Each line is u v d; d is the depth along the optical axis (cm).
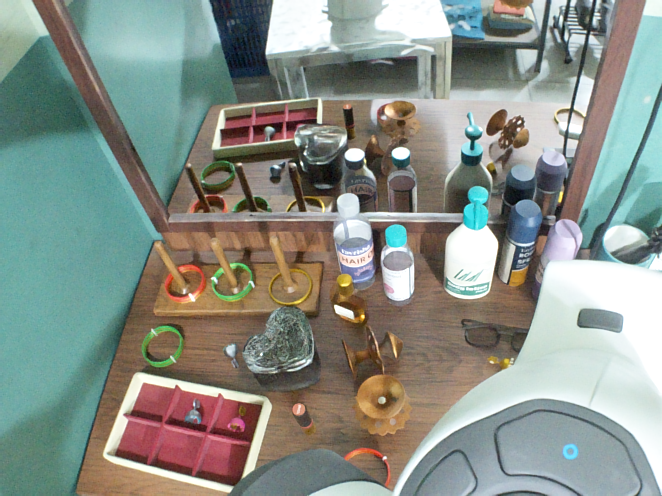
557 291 25.6
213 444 69.3
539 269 75.4
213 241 72.6
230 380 75.2
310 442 69.9
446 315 80.0
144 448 69.1
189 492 66.3
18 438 56.3
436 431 13.4
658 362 22.8
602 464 11.2
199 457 66.7
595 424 12.1
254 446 67.2
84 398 70.7
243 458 68.2
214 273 84.1
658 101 43.6
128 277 83.2
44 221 61.3
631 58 57.5
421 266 85.1
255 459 67.8
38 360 60.7
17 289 56.7
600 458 11.3
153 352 78.1
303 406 65.0
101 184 73.9
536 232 72.0
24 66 54.7
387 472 67.3
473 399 13.9
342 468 22.4
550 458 11.6
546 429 12.0
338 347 77.7
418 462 13.0
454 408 14.3
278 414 72.2
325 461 22.4
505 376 14.9
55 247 63.9
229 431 70.3
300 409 64.8
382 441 69.7
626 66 53.7
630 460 11.2
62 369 65.7
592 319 24.3
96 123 63.4
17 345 56.7
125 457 68.3
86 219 70.7
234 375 75.7
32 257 59.3
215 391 71.7
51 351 63.4
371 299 82.0
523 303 80.6
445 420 13.7
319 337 78.7
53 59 59.7
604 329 24.2
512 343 76.4
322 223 79.3
